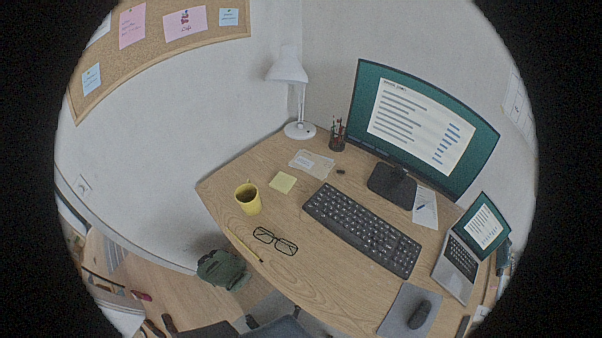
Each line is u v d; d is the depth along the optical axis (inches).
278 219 18.52
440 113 10.96
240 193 18.47
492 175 10.17
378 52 17.51
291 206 19.84
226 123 23.38
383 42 15.73
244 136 27.92
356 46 19.22
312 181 22.74
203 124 20.04
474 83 8.05
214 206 19.46
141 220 15.48
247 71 20.92
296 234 17.12
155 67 9.77
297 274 13.71
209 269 22.85
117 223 10.90
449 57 9.34
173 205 20.88
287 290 12.38
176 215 22.05
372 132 18.64
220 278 25.22
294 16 19.35
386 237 15.17
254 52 19.57
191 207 24.56
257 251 15.50
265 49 20.60
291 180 22.39
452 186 12.96
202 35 11.74
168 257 22.49
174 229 22.45
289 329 12.74
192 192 23.60
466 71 8.23
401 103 13.95
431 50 11.00
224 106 21.42
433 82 13.98
